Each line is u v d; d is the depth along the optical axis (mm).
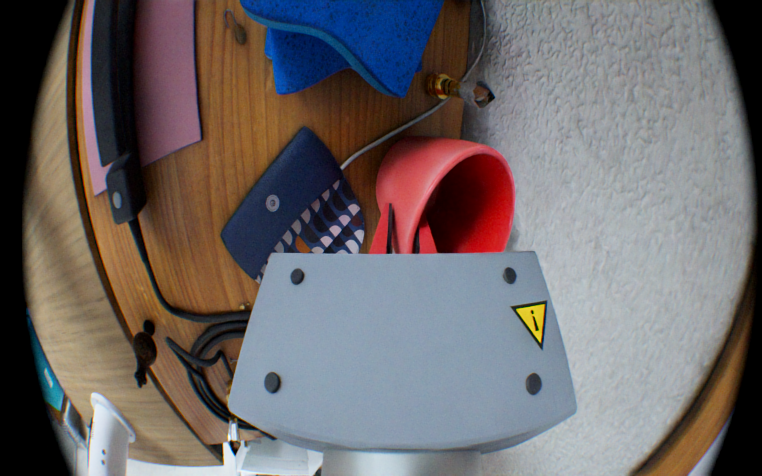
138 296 139
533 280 88
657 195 84
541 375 65
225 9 110
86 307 94
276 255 103
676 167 64
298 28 95
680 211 65
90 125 60
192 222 155
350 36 98
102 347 118
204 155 144
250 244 180
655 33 52
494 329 77
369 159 213
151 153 113
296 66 113
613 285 127
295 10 82
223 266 183
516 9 168
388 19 101
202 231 163
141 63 82
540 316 78
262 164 171
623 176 112
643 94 80
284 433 63
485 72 228
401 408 65
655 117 75
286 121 168
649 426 72
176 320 171
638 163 97
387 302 87
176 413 216
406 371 72
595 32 104
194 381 204
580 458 139
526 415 58
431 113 222
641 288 101
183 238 154
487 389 65
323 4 86
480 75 235
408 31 108
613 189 122
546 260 193
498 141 231
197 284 174
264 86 150
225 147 151
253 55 136
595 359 141
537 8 147
